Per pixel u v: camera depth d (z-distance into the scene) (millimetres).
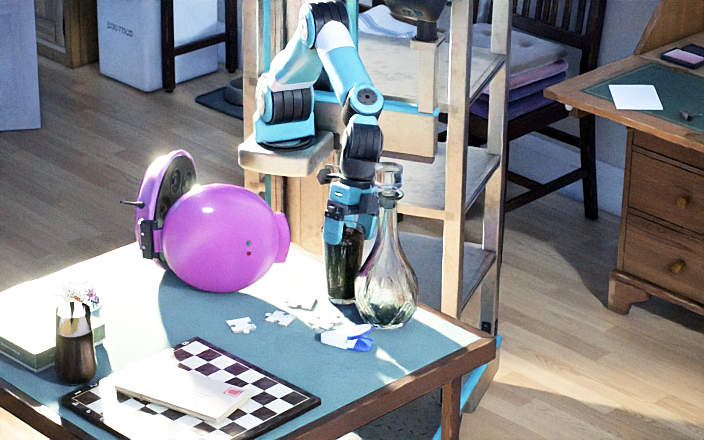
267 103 4008
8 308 3525
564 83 4669
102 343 3494
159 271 3773
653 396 4755
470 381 4537
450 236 4238
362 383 3372
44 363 3389
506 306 5203
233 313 3612
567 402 4725
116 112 6498
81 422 3233
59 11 6839
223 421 3218
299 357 3457
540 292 5283
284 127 4082
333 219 3558
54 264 5406
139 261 3813
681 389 4788
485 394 4759
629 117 4466
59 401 3297
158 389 3288
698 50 4900
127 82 6721
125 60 6691
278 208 4319
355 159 3560
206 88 6718
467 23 4018
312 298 3665
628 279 5103
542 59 5354
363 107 3564
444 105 4113
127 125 6389
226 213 3577
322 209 4317
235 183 5951
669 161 4895
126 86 6730
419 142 4095
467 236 5614
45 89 6696
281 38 4152
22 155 6141
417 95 4148
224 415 3220
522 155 5984
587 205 5713
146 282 3727
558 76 5442
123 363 3426
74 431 3203
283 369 3415
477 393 4593
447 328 3567
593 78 4704
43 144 6228
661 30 4908
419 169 4425
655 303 5227
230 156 6151
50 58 6976
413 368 3424
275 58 3956
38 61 6963
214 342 3505
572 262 5460
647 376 4849
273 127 4072
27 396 3309
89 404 3262
